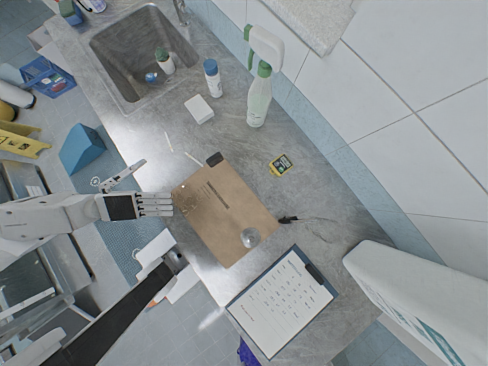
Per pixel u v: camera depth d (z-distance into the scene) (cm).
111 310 36.4
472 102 13.2
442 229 23.2
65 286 98.2
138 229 124.0
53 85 134.0
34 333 96.9
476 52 11.5
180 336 112.5
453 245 23.1
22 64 129.2
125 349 111.1
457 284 17.6
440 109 15.4
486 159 14.6
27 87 140.1
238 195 37.1
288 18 21.5
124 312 38.5
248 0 27.0
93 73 43.3
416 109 17.2
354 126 26.0
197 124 40.4
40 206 19.3
